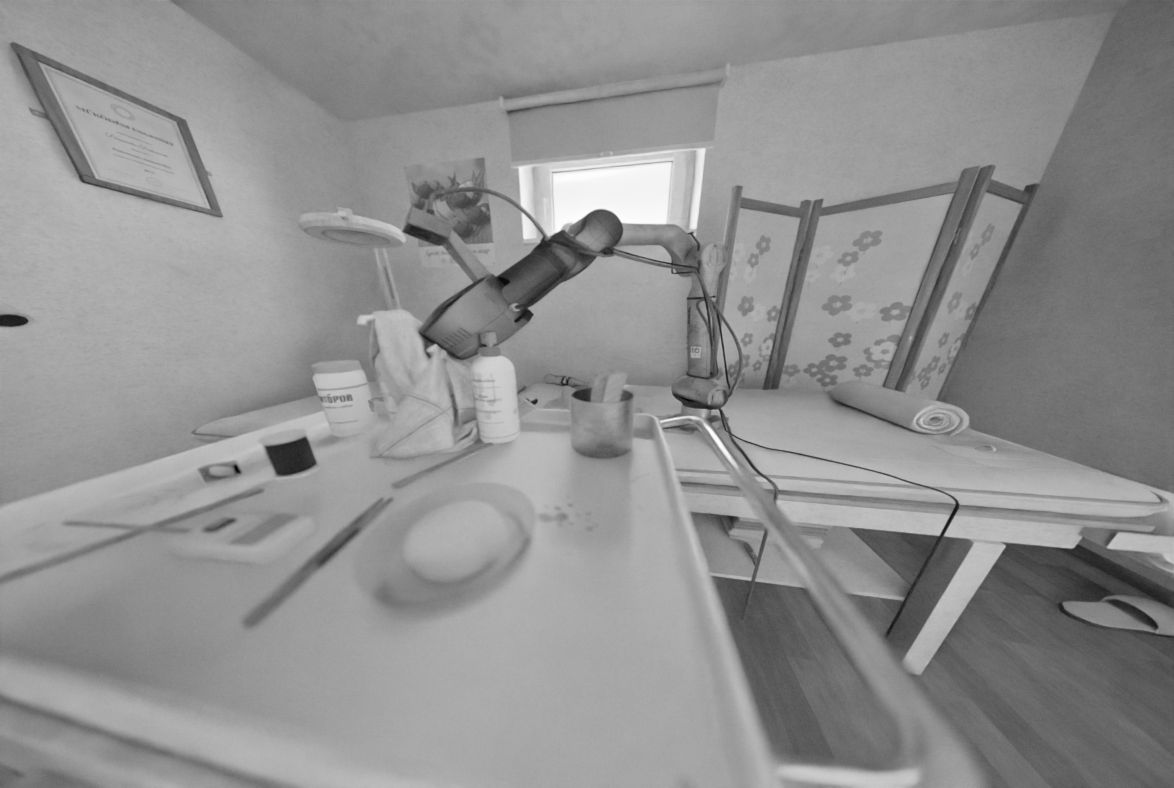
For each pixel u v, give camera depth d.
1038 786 0.461
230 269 0.974
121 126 0.752
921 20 0.899
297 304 1.176
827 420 0.671
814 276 1.151
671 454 0.519
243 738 0.087
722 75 1.033
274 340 1.105
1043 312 1.003
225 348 0.970
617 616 0.141
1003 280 1.113
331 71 1.062
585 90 1.107
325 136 1.256
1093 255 0.900
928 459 0.482
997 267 1.056
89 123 0.707
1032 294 1.032
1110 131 0.878
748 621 0.716
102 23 0.723
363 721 0.105
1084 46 0.908
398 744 0.099
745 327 1.185
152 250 0.814
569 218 1.496
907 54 0.975
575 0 0.834
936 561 0.538
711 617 0.121
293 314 1.164
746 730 0.088
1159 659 0.629
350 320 1.405
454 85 1.130
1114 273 0.860
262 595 0.154
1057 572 0.845
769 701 0.566
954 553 0.509
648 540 0.190
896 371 1.071
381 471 0.281
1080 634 0.680
